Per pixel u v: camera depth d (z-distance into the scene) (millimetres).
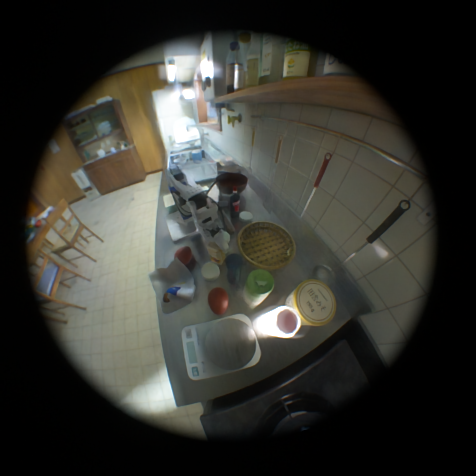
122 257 1392
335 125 222
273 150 478
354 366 211
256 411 177
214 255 390
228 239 487
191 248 487
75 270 1214
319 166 317
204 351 259
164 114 1761
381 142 150
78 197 2453
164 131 1994
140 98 1714
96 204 2260
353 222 270
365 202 227
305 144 330
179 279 400
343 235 308
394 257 183
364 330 255
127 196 2351
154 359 763
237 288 390
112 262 1338
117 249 1469
